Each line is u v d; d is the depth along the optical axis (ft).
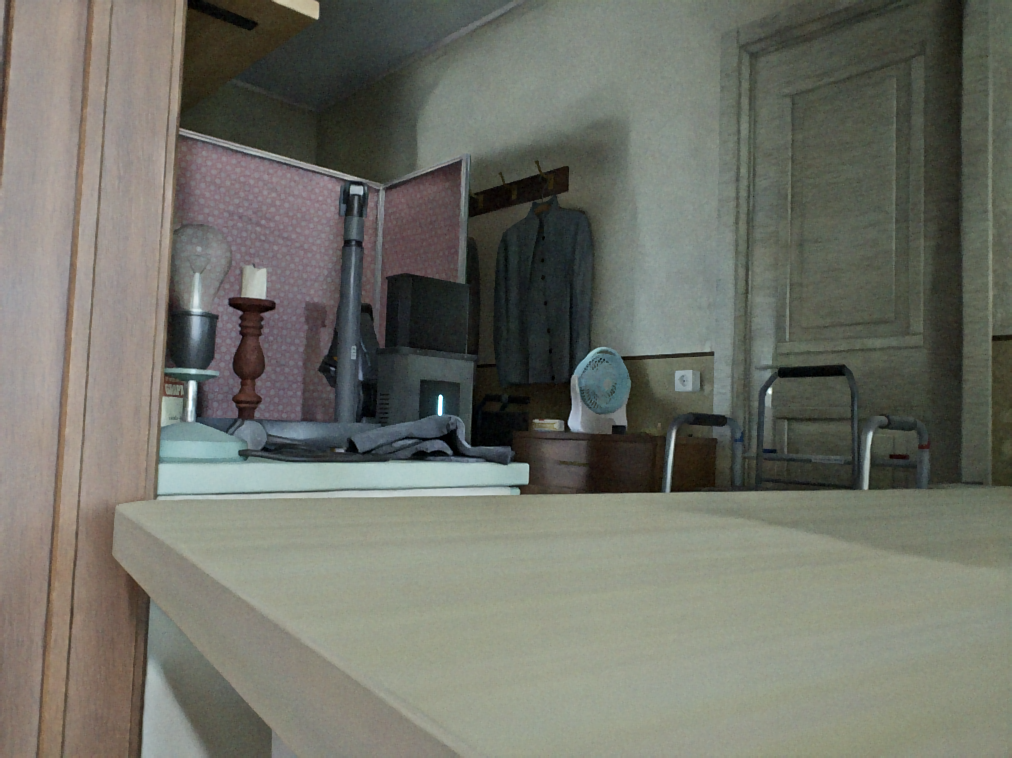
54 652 1.710
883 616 0.684
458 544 1.022
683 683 0.476
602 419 8.770
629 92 9.445
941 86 7.072
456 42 11.986
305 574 0.779
